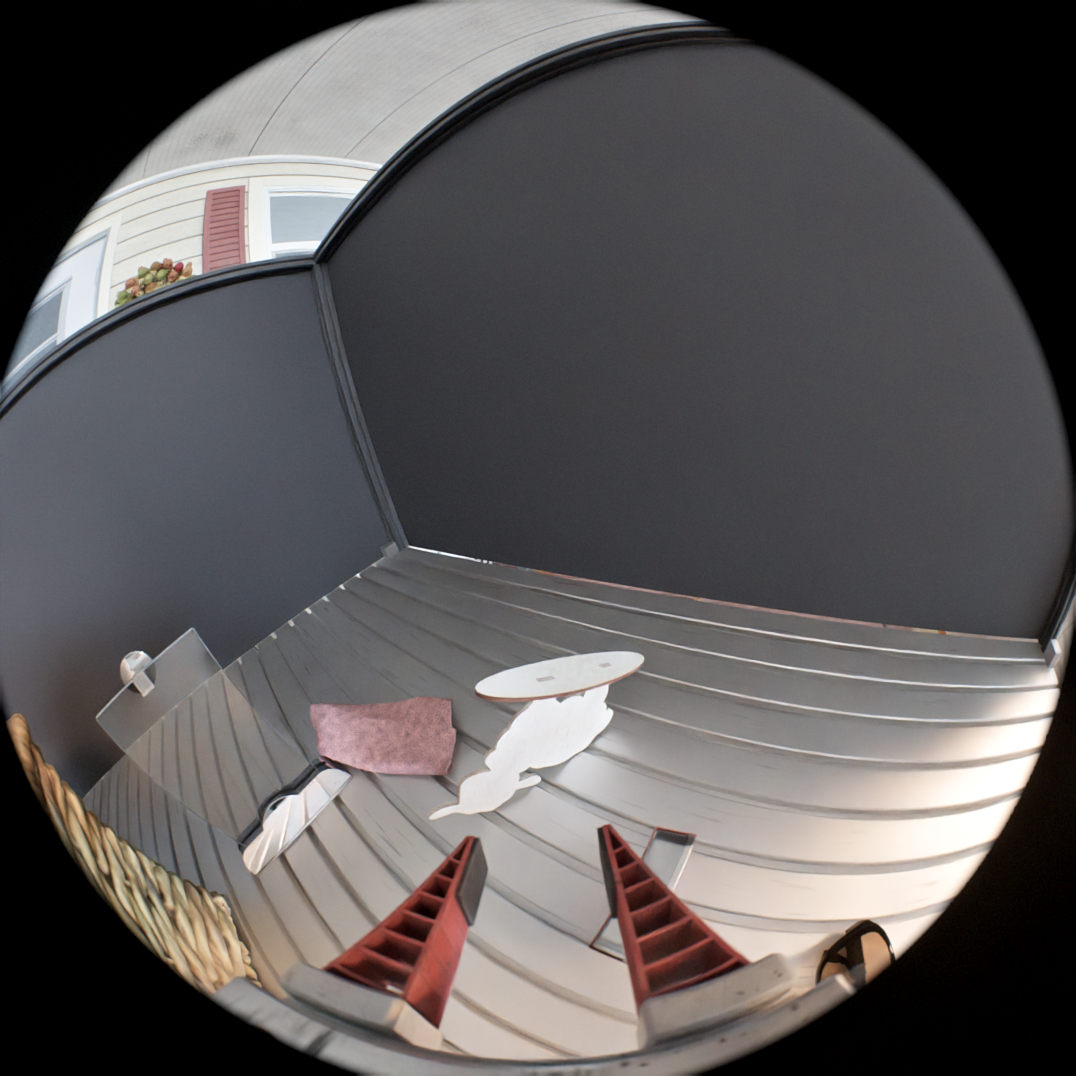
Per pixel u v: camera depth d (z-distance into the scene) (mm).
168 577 346
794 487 252
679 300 232
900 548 192
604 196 201
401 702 309
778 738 193
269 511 507
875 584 224
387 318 442
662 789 195
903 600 202
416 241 334
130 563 279
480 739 276
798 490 250
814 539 258
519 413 402
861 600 241
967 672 106
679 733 245
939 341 83
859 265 107
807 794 141
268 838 158
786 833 124
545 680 192
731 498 299
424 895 57
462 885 63
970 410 83
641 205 191
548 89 117
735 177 124
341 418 600
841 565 246
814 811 132
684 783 202
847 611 256
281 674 405
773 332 198
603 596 430
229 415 410
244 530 469
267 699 356
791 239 136
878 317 122
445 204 280
